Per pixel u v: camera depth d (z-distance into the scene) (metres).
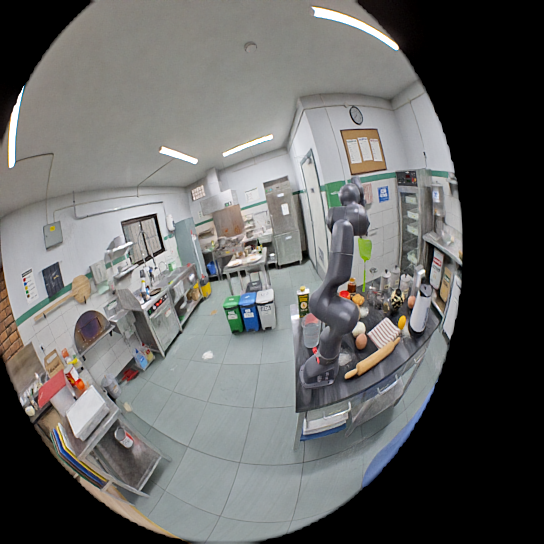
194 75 0.972
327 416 0.431
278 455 0.648
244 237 4.620
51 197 1.127
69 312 1.296
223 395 1.446
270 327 2.188
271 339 2.041
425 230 0.627
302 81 1.193
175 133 1.845
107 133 1.102
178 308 3.489
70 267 1.455
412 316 0.302
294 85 1.290
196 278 3.675
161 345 2.256
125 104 0.914
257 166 4.243
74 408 0.366
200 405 1.368
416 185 0.643
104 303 1.957
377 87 0.701
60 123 0.487
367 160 1.375
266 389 1.356
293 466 0.492
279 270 4.025
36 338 0.591
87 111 0.660
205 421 1.164
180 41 0.570
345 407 0.389
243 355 1.953
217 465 0.685
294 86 1.310
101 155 1.357
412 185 0.736
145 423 1.113
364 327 0.574
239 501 0.310
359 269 1.764
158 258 3.452
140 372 1.973
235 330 2.412
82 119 0.684
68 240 1.461
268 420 1.014
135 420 1.127
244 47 0.742
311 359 0.588
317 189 2.102
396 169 1.134
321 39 0.492
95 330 1.627
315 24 0.353
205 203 4.256
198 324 2.999
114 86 0.652
